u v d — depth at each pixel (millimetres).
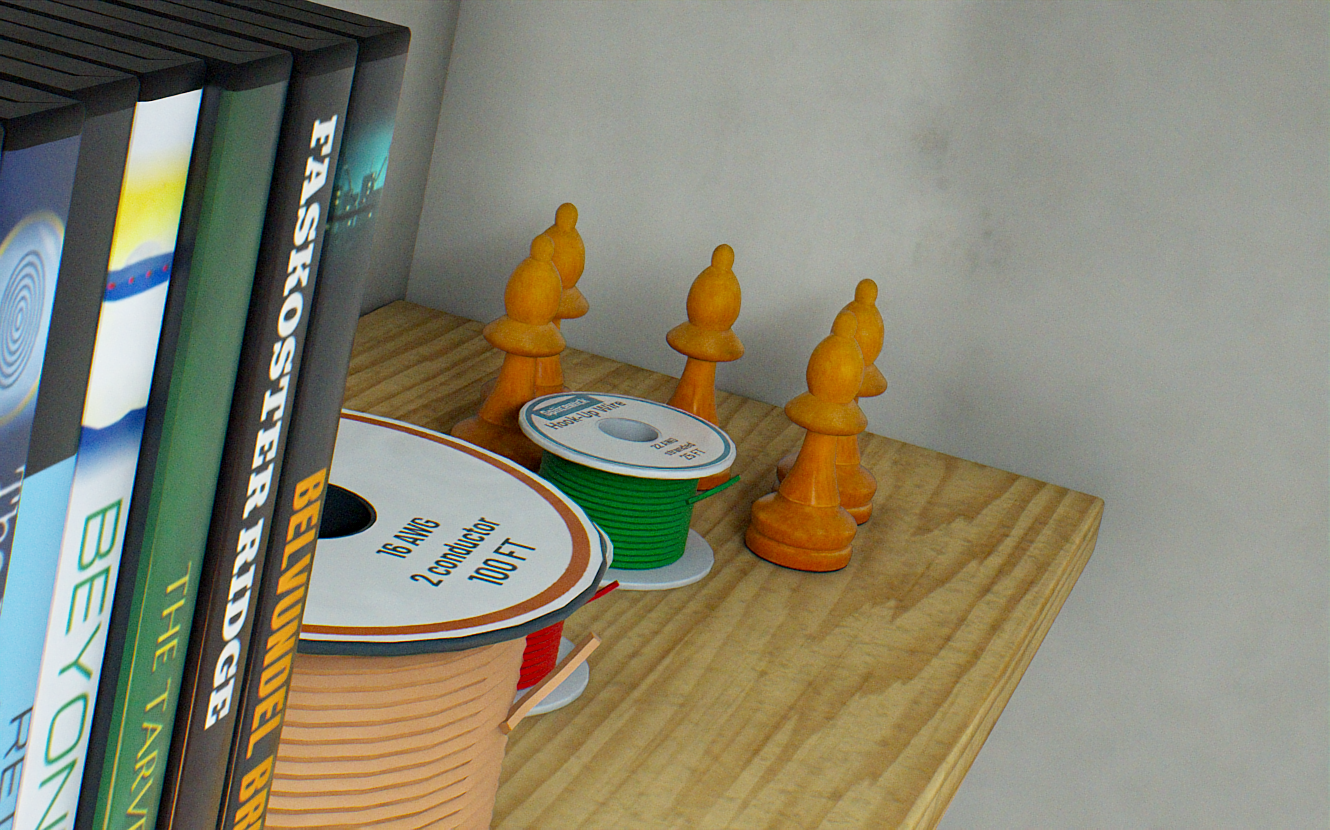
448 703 446
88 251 265
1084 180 826
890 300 844
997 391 839
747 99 848
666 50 852
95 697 291
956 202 836
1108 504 834
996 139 831
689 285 858
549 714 580
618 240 862
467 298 875
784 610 669
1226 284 819
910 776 589
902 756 599
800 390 853
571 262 748
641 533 667
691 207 855
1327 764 826
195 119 281
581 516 493
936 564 726
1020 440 838
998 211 833
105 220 267
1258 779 832
